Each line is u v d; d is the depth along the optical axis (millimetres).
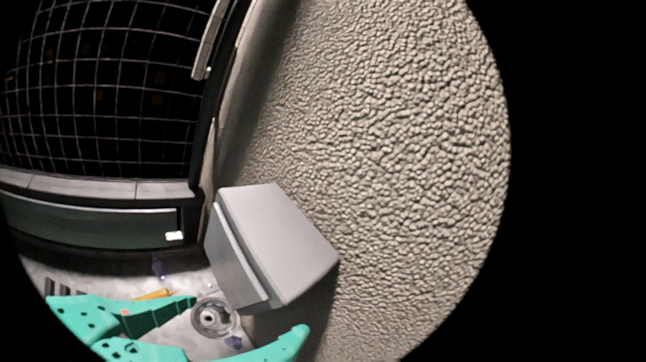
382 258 51
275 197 115
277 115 137
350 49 75
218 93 205
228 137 221
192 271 249
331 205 88
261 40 162
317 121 101
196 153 237
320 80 98
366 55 67
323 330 59
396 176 56
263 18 160
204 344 106
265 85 153
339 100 86
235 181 197
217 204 100
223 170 231
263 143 152
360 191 73
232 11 150
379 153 65
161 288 184
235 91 211
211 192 276
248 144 175
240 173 187
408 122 50
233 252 74
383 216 58
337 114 88
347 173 81
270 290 53
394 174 57
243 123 187
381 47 57
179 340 98
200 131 222
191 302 64
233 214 88
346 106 82
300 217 102
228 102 229
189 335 115
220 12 191
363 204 70
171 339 93
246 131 180
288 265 64
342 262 72
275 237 80
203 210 324
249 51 185
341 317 55
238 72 208
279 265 63
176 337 101
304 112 111
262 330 122
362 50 68
